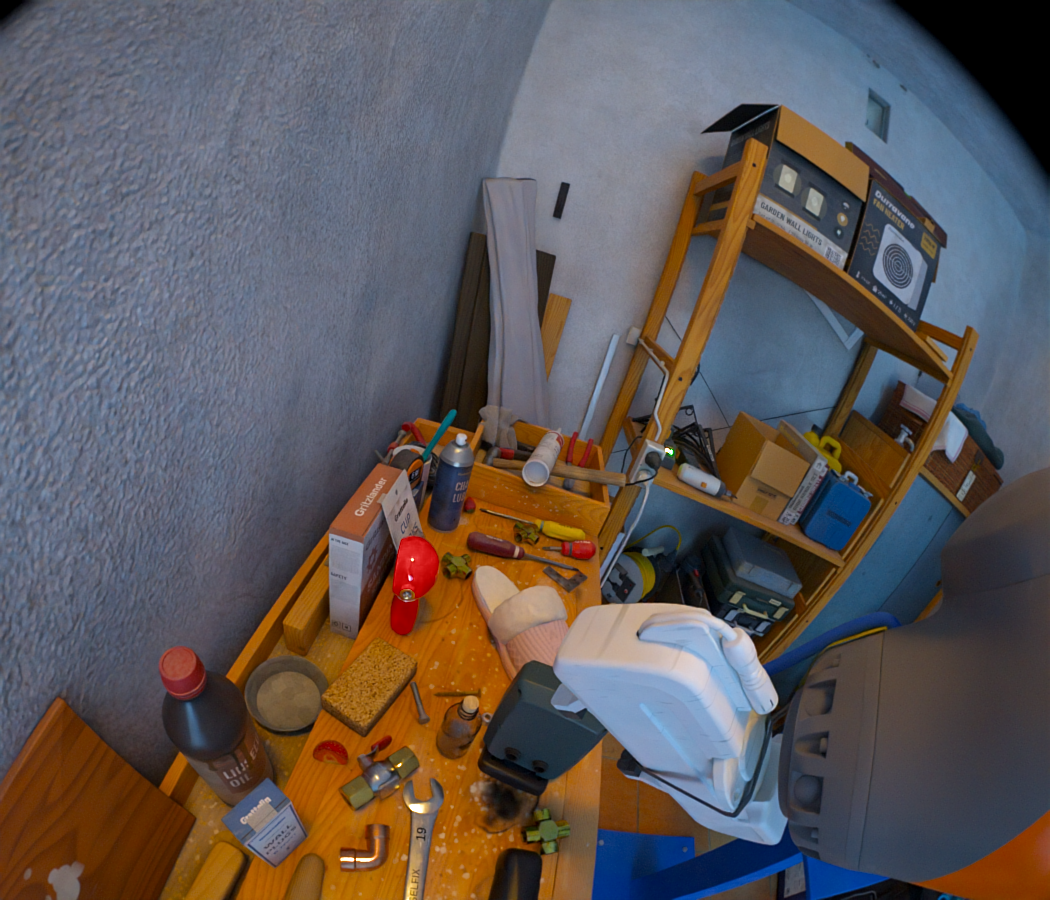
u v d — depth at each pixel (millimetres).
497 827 396
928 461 805
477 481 817
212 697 277
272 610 547
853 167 403
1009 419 627
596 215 1038
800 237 599
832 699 116
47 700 212
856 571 1125
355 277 520
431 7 254
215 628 468
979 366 714
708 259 1021
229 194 237
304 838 341
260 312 359
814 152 430
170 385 280
